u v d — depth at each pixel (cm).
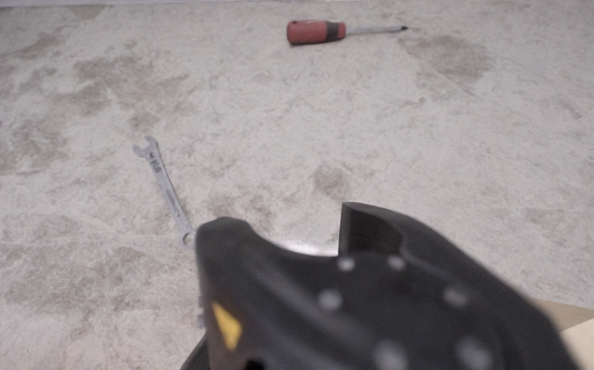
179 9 41.4
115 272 26.5
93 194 29.9
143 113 34.0
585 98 31.5
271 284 5.9
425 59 35.0
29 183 30.9
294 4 40.5
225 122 32.8
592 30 35.4
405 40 36.5
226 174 30.1
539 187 27.6
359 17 38.7
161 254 27.0
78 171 31.2
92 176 30.8
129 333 24.4
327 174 29.4
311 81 34.6
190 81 35.6
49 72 37.6
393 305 5.3
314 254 7.3
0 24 42.2
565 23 36.2
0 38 40.9
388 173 29.1
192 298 25.2
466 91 32.7
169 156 31.3
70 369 23.5
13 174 31.5
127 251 27.3
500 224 26.4
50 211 29.4
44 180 31.0
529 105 31.5
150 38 39.2
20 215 29.4
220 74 35.8
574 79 32.6
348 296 5.5
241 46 37.6
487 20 37.1
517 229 26.1
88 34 40.2
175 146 31.8
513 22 36.7
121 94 35.4
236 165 30.4
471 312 5.1
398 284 6.0
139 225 28.3
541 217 26.4
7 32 41.4
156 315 24.8
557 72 33.1
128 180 30.4
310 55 36.3
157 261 26.7
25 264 27.3
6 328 25.1
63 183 30.7
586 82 32.3
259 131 32.0
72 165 31.5
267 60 36.4
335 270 6.5
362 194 28.3
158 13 41.3
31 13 42.9
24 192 30.5
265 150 31.0
